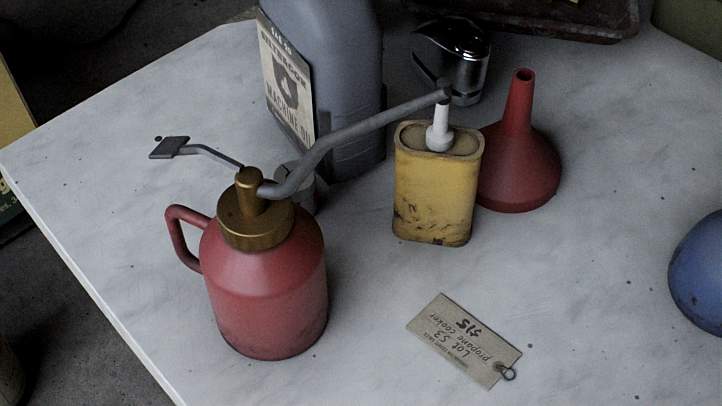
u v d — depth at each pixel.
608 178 0.637
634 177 0.637
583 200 0.623
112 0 1.510
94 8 1.496
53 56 1.413
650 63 0.721
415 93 0.695
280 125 0.655
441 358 0.541
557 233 0.604
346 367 0.538
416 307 0.566
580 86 0.701
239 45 0.736
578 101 0.690
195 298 0.571
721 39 0.705
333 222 0.611
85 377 1.027
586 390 0.525
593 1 0.772
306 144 0.614
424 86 0.701
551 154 0.619
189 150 0.460
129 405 1.003
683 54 0.729
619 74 0.711
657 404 0.518
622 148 0.656
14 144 0.664
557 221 0.611
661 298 0.568
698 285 0.537
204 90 0.700
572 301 0.567
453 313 0.561
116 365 1.038
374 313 0.563
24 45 1.435
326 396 0.525
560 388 0.526
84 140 0.665
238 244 0.468
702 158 0.650
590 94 0.695
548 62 0.720
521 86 0.561
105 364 1.039
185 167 0.646
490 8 0.764
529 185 0.605
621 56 0.726
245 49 0.732
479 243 0.599
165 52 1.413
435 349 0.544
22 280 1.119
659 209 0.617
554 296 0.570
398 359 0.541
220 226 0.469
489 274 0.582
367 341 0.550
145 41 1.432
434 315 0.560
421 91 0.697
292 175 0.426
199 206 0.621
